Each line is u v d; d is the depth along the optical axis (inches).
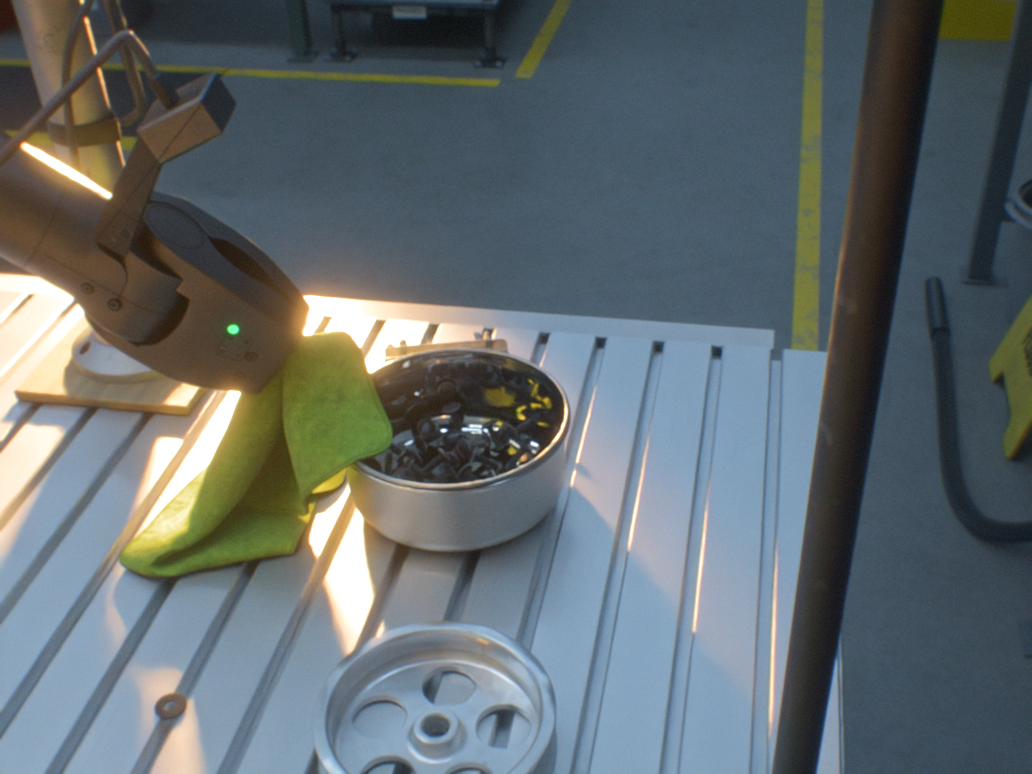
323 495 33.79
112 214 27.16
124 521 33.20
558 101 136.23
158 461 35.32
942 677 66.97
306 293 103.69
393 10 144.85
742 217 111.97
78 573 31.58
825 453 15.73
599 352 39.95
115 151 35.44
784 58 144.50
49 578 31.47
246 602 30.49
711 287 101.97
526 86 140.25
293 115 135.85
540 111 134.08
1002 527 73.92
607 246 108.43
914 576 73.42
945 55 143.43
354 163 124.81
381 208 116.23
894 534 76.51
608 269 105.08
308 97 140.06
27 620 30.26
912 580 73.15
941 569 73.81
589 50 149.12
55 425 36.97
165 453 35.62
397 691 27.63
